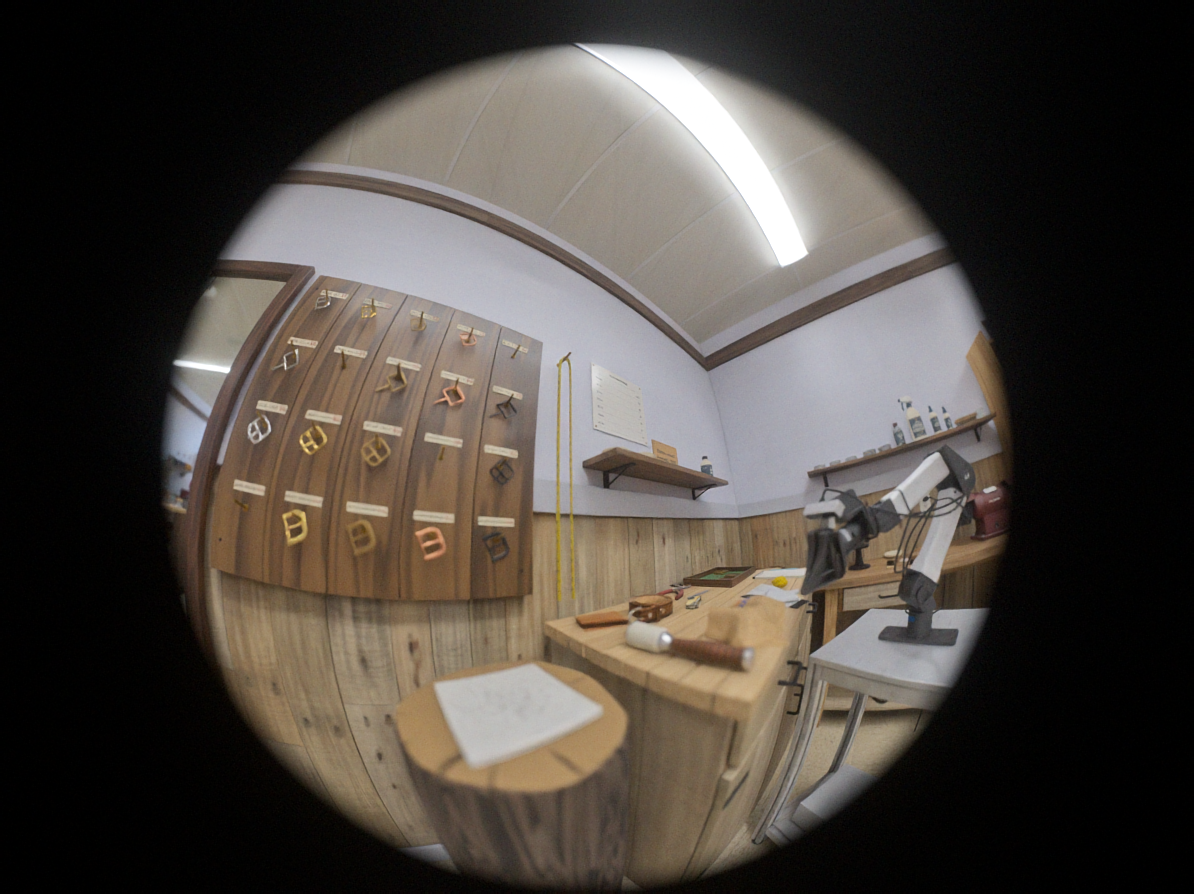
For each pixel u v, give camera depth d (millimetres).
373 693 278
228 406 168
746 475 1526
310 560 272
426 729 151
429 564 422
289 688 153
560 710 219
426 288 561
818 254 862
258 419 220
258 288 185
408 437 451
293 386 289
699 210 853
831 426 1082
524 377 676
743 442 1573
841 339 995
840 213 516
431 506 454
